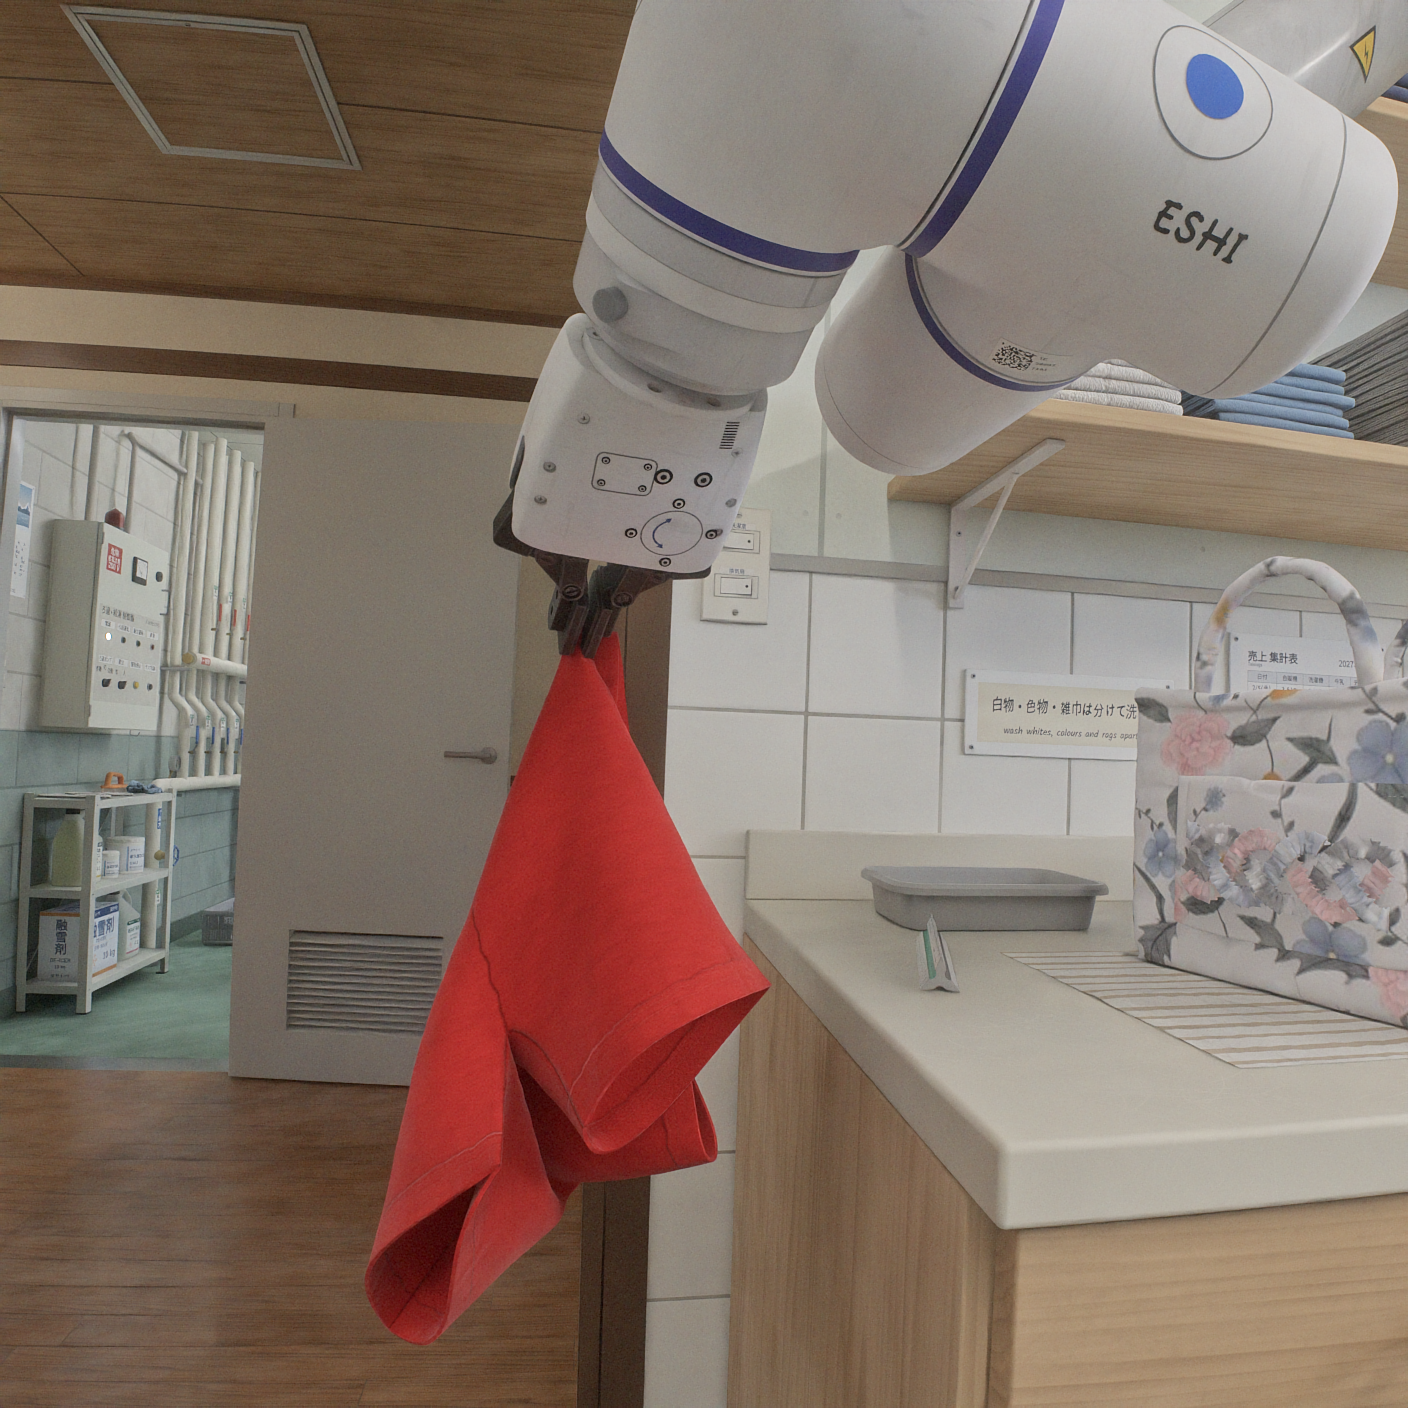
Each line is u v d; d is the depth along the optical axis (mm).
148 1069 2631
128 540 3421
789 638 948
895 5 240
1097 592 1005
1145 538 1023
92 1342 1394
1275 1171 356
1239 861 579
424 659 2674
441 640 2678
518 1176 461
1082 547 1009
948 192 273
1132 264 280
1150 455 796
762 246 290
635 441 371
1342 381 836
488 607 2686
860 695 959
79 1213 1790
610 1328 884
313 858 2639
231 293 2728
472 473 2702
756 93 256
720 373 328
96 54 1737
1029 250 284
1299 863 544
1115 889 980
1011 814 982
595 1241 886
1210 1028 493
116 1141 2138
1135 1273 353
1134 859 676
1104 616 1010
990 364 354
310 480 2688
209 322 2731
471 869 2651
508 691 2677
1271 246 272
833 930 763
